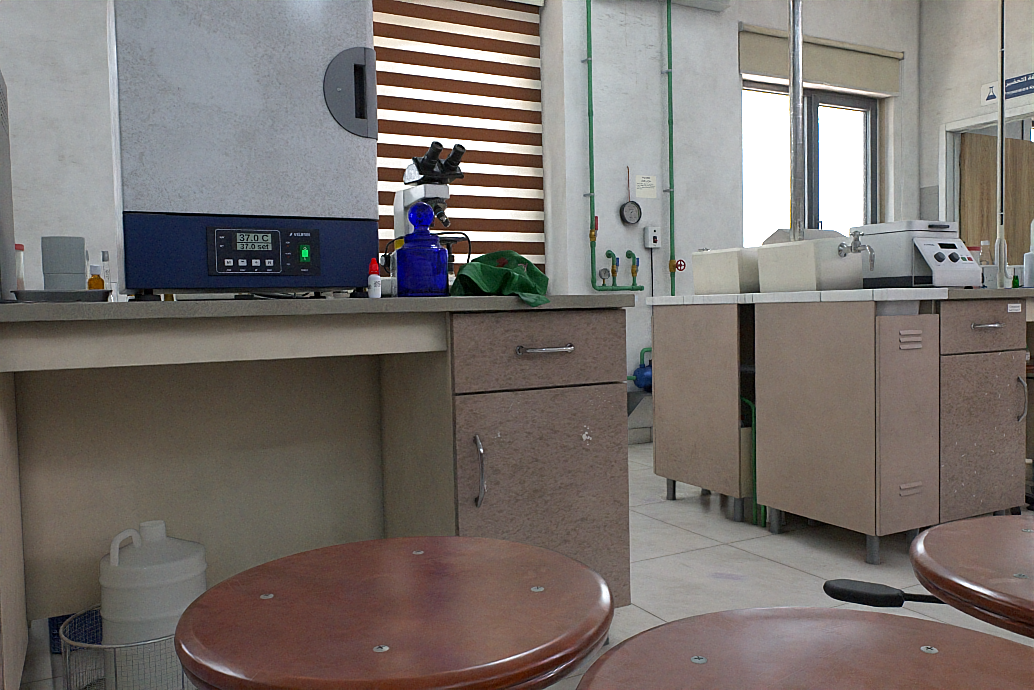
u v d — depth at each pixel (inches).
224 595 28.38
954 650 23.17
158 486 76.85
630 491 143.25
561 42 180.98
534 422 72.39
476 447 69.85
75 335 56.88
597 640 24.96
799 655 23.15
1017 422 110.49
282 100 65.35
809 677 21.79
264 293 88.50
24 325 55.46
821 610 26.23
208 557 79.11
